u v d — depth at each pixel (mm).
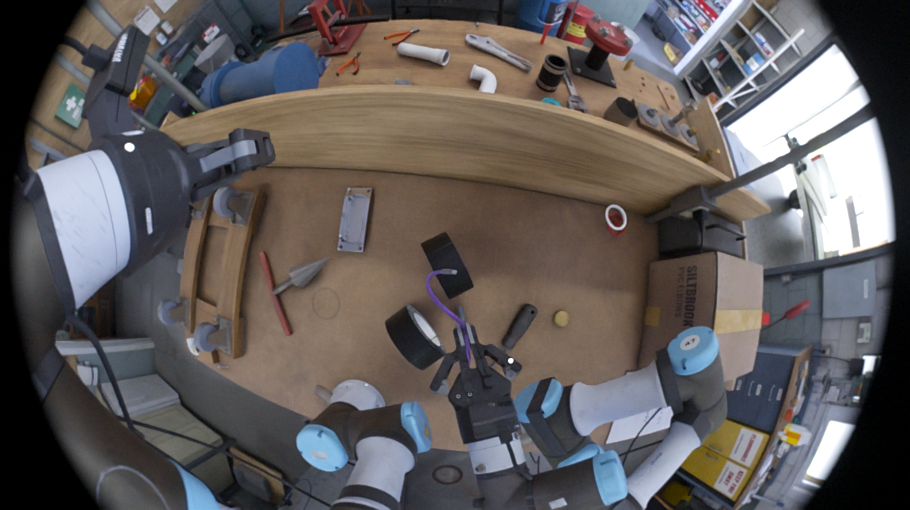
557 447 279
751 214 336
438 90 294
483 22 1770
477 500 180
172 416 840
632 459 1111
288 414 1190
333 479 767
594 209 550
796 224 1499
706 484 573
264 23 1708
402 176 559
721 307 287
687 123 586
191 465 561
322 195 552
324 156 504
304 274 469
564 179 474
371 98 309
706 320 304
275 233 535
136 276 1308
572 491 140
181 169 76
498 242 534
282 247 529
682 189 374
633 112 517
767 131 1831
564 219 544
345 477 833
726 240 386
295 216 542
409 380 482
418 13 1802
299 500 538
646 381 228
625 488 118
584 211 548
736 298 290
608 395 258
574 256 530
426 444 296
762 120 1877
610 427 450
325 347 491
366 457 223
